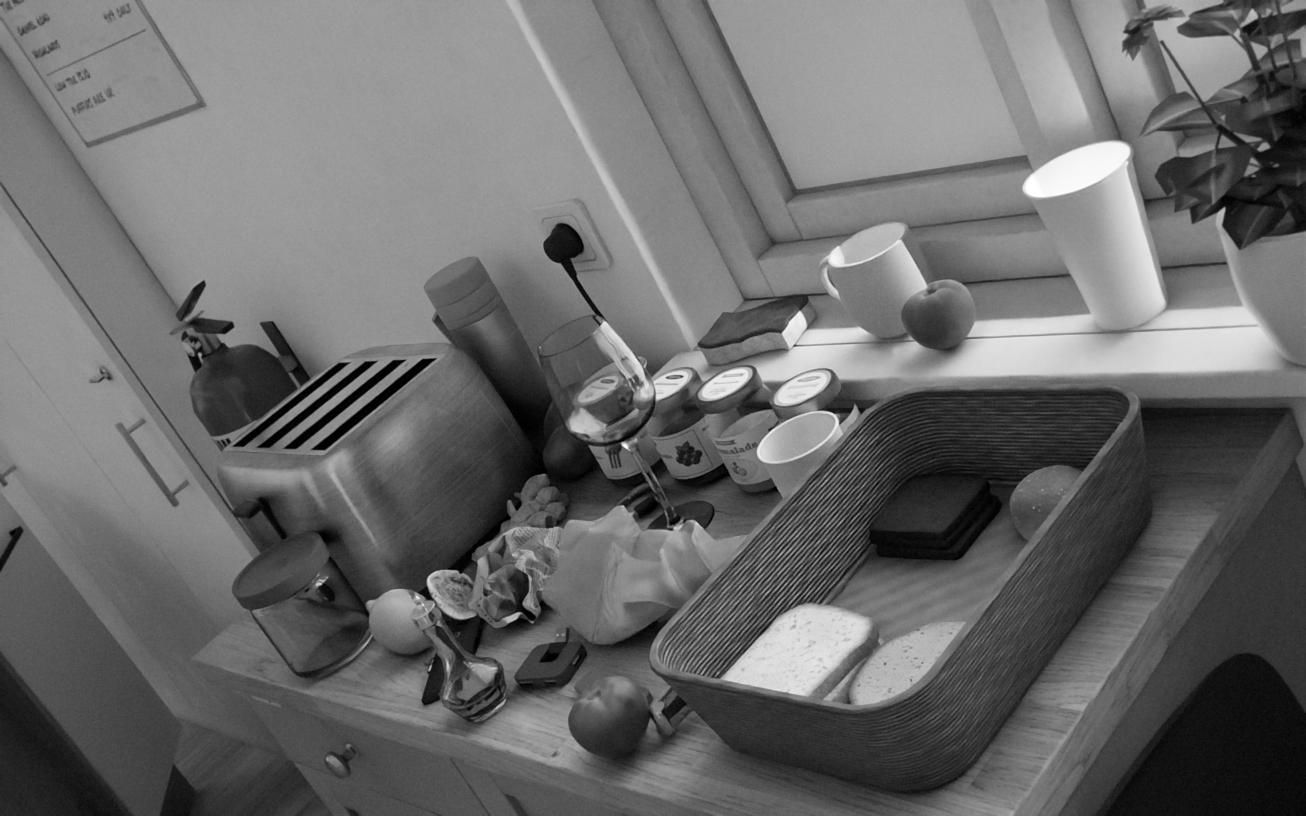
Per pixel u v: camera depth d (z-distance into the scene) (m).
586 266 1.669
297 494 1.573
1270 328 1.072
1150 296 1.235
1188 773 1.015
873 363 1.415
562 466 1.668
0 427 3.100
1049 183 1.261
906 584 1.216
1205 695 1.022
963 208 1.453
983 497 1.238
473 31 1.557
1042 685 1.049
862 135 1.505
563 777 1.243
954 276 1.472
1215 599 1.139
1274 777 1.050
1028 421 1.222
